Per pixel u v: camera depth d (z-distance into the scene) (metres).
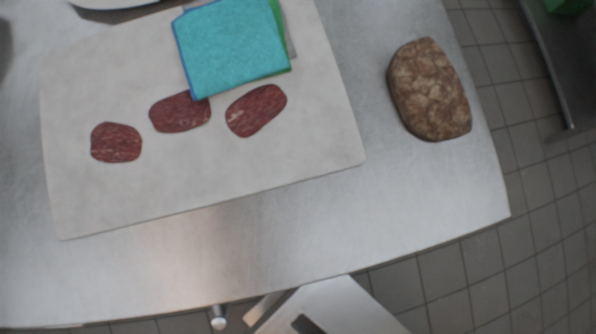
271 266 0.513
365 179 0.546
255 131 0.524
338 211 0.535
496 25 1.681
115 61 0.525
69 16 0.546
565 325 1.450
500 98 1.605
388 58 0.583
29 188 0.493
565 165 1.591
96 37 0.529
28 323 0.455
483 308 1.430
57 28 0.541
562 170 1.584
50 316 0.463
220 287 0.502
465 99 0.523
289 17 0.562
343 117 0.542
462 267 1.452
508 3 1.724
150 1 0.536
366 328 0.901
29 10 0.542
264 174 0.519
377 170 0.550
